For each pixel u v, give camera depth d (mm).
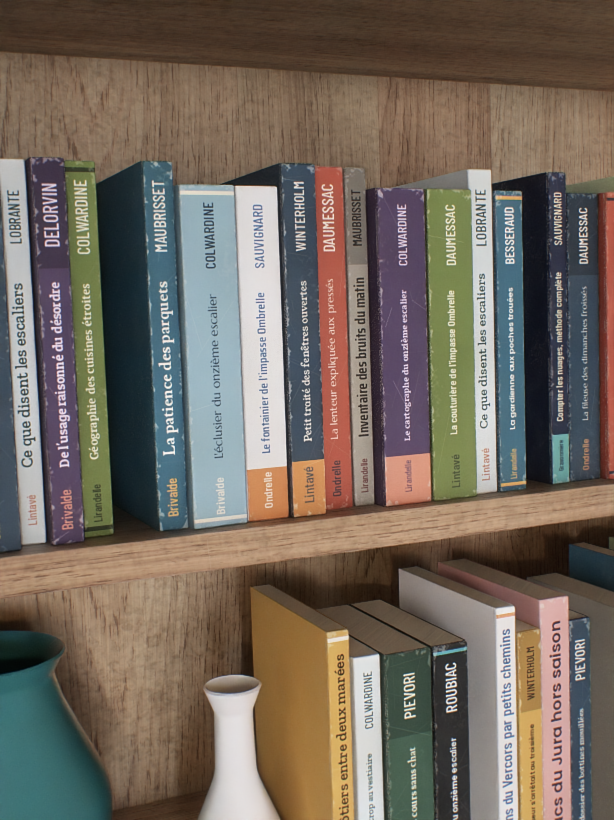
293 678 662
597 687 723
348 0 660
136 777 836
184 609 842
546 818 676
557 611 669
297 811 671
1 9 654
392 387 604
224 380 564
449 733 641
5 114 762
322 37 748
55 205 524
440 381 617
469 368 624
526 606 676
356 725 621
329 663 613
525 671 659
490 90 924
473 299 628
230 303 562
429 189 605
